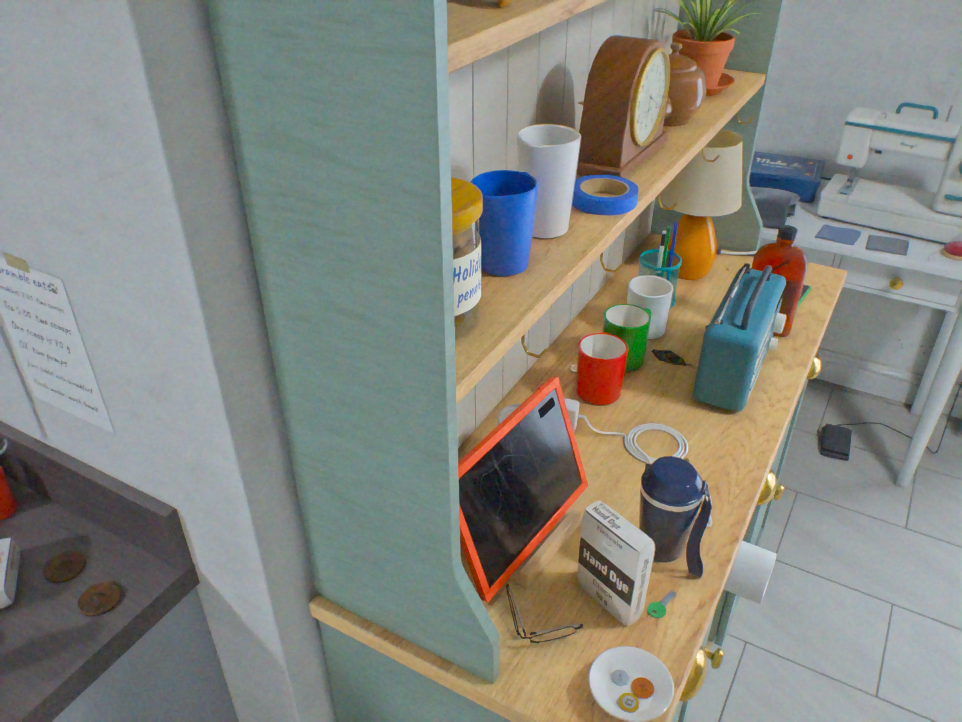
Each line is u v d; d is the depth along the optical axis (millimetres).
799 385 1382
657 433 1278
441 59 549
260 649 1058
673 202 1584
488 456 982
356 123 603
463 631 888
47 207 776
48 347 923
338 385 777
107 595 980
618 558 933
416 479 790
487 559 986
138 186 687
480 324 819
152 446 919
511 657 943
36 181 762
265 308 773
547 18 680
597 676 901
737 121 1648
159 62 620
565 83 1212
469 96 975
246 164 686
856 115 2127
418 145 585
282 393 831
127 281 771
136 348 826
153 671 1032
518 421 1025
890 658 1938
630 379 1398
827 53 2354
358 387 763
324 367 774
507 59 1033
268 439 876
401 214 626
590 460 1226
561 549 1079
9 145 755
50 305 870
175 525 976
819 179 2318
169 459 914
